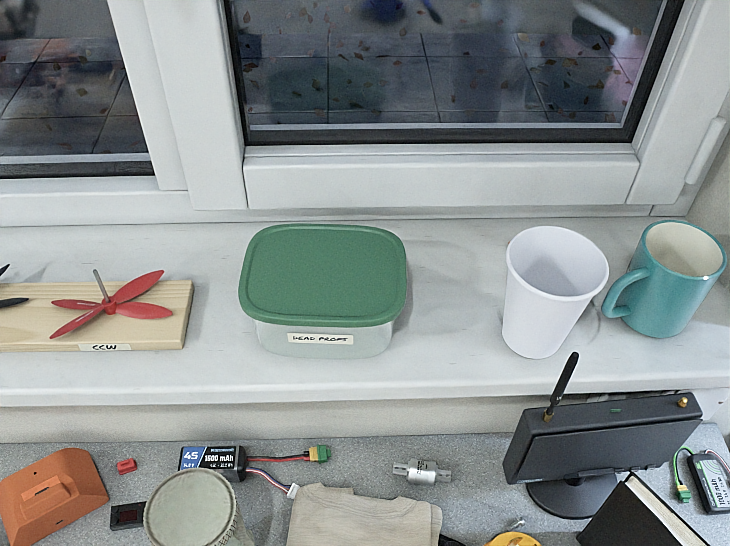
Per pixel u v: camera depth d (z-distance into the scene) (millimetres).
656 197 703
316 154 667
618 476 735
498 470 739
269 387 590
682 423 603
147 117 626
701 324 646
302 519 675
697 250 617
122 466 722
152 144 650
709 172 704
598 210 745
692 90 601
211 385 589
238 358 609
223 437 756
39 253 700
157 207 714
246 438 760
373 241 624
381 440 763
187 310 635
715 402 690
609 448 626
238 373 598
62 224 727
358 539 659
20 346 601
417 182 674
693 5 558
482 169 665
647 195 700
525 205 706
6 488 665
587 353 620
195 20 532
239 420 728
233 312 648
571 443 607
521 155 671
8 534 659
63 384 585
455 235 730
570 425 597
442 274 688
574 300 523
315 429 750
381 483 726
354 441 762
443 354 617
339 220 744
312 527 665
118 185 704
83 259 695
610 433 601
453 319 646
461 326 640
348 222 742
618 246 722
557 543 681
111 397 590
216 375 596
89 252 702
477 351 620
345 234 630
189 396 593
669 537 540
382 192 683
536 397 717
